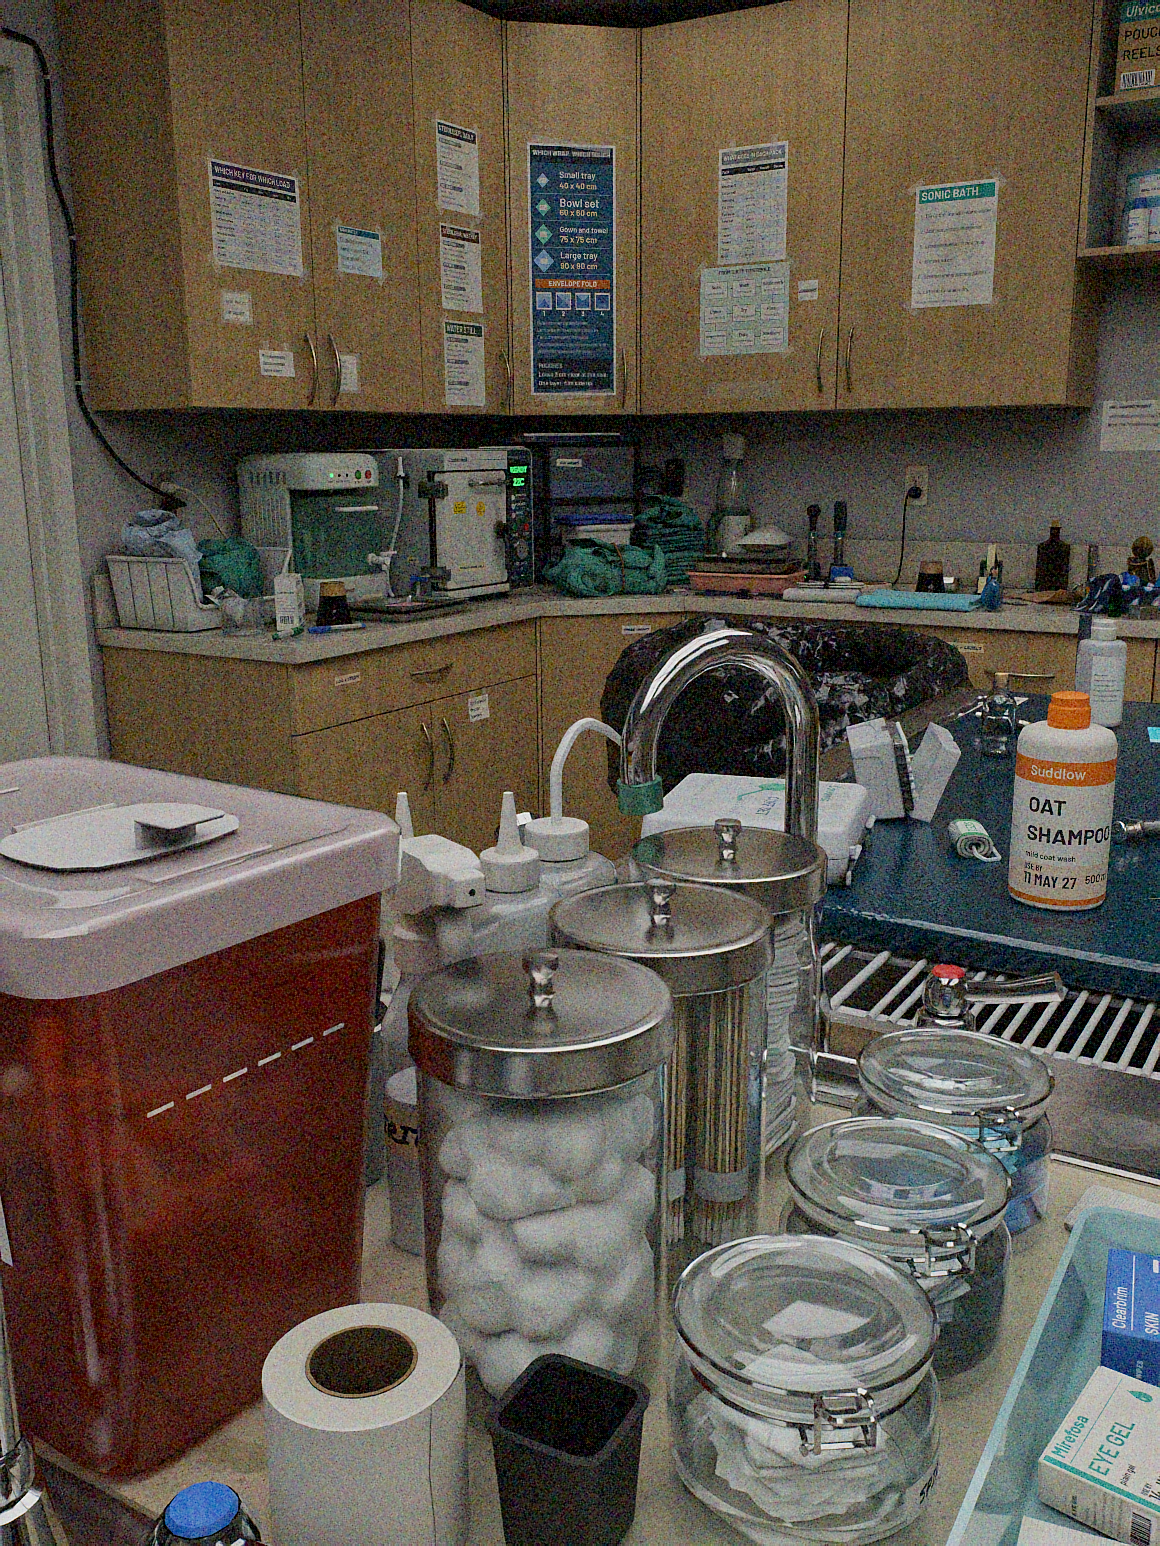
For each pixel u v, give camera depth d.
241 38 2.959
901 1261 0.576
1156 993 0.999
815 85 3.596
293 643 2.925
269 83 3.041
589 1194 0.540
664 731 2.389
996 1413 0.581
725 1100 0.643
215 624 3.173
